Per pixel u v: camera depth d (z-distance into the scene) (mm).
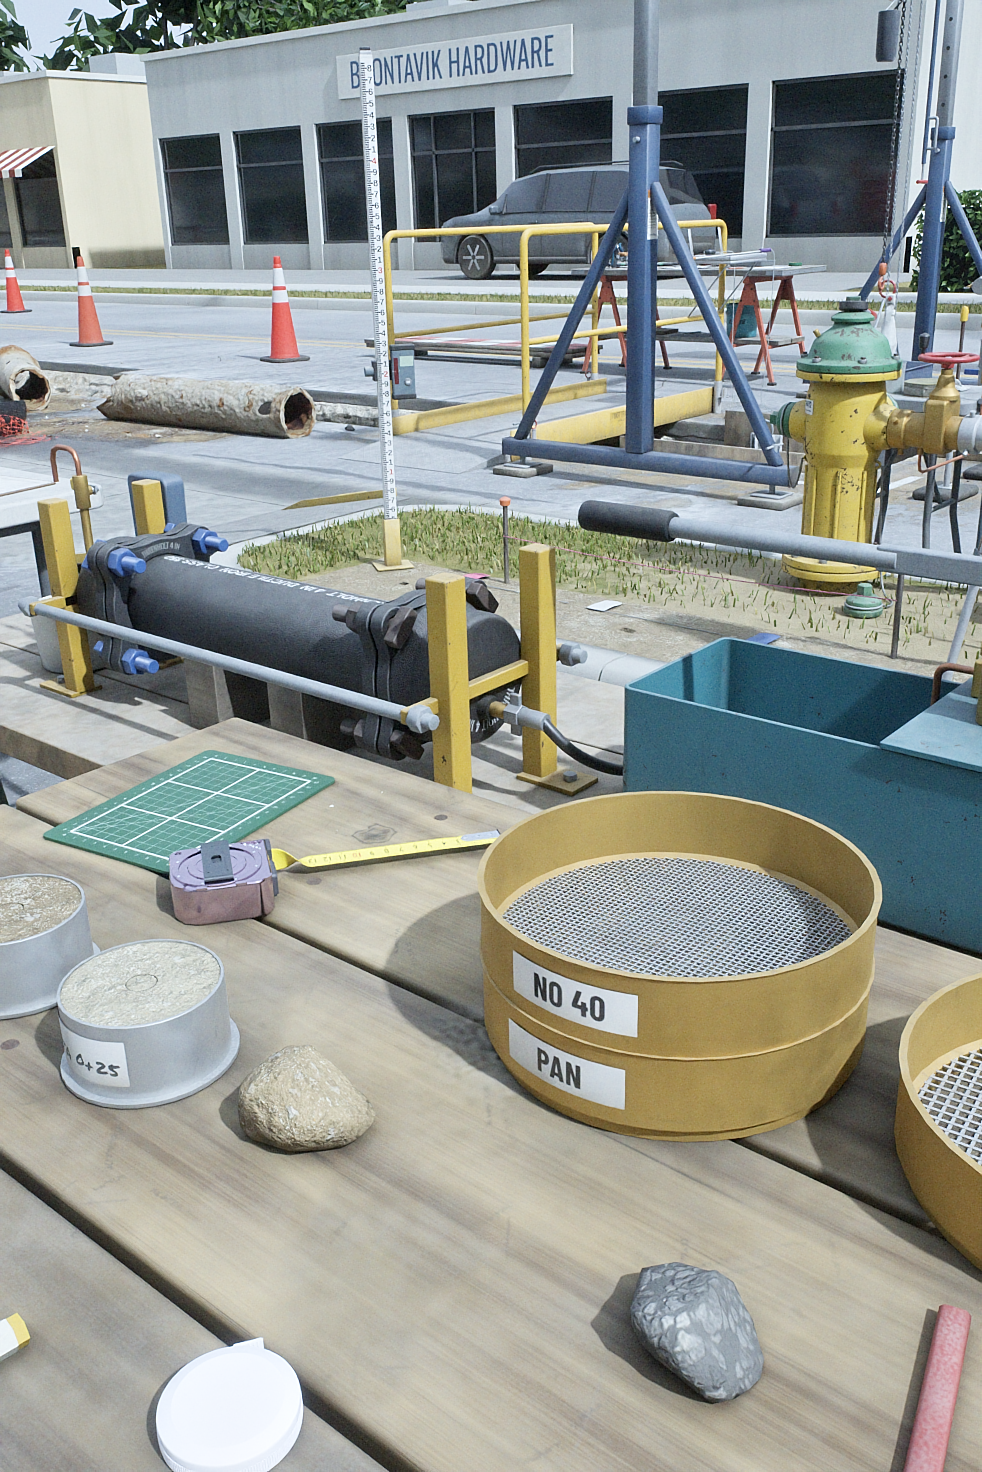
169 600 1654
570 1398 480
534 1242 554
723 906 712
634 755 1292
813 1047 604
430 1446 463
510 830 715
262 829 936
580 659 1475
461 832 923
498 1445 463
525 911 711
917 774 1099
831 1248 546
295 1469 456
